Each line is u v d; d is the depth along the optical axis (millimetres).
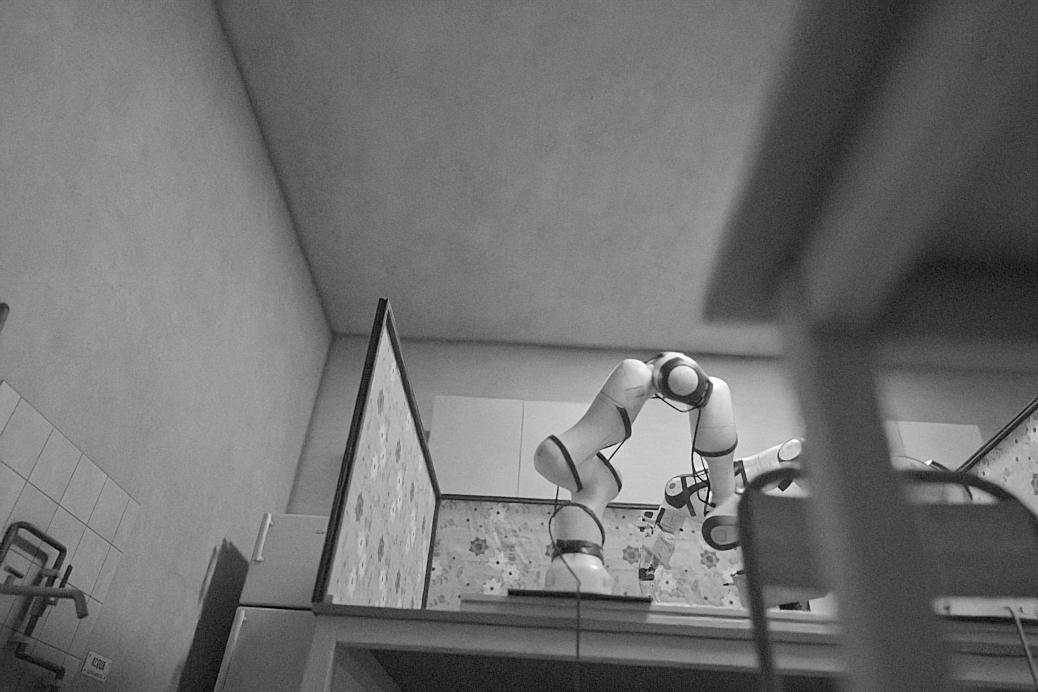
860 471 379
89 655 2044
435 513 2894
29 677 1800
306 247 3646
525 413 3568
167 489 2436
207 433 2709
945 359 447
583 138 2982
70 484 1921
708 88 2753
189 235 2497
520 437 3490
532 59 2701
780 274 479
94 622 2058
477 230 3466
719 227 3347
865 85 364
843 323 425
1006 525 890
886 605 338
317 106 2937
